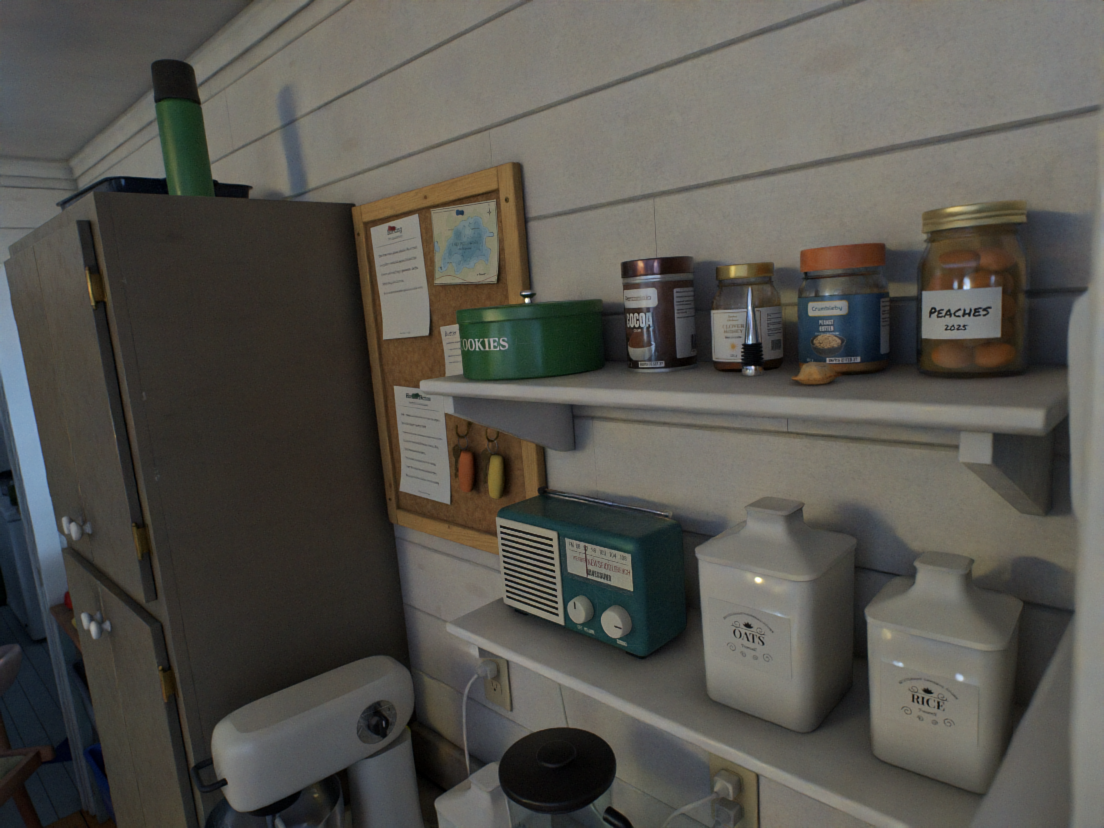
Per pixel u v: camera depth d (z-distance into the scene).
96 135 2.250
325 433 1.283
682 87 0.790
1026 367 0.586
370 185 1.255
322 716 1.069
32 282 1.308
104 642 1.414
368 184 1.259
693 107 0.785
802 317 0.640
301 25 1.325
